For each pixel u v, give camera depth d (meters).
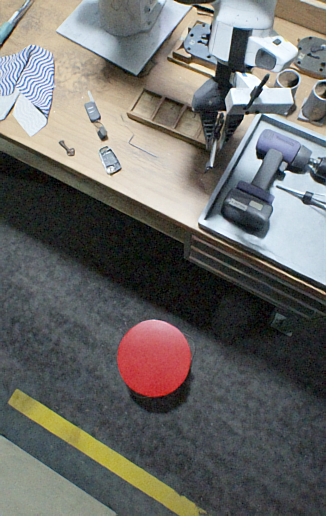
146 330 1.392
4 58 1.038
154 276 1.739
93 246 1.794
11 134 0.982
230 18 0.498
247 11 0.487
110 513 1.407
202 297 1.701
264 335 1.642
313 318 1.231
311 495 1.472
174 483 1.509
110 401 1.604
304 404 1.560
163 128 0.942
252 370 1.606
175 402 1.589
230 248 0.876
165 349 1.371
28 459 1.460
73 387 1.627
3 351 1.685
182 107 0.949
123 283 1.738
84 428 1.581
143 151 0.948
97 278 1.751
